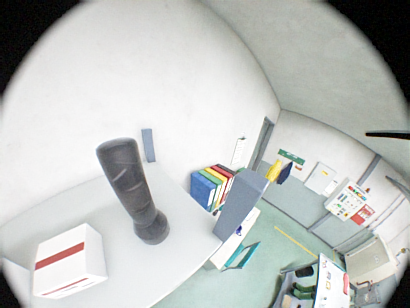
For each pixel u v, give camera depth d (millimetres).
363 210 671
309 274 889
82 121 159
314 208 1630
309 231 1762
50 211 111
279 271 1169
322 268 524
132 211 97
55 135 111
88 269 60
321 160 1293
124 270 101
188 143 523
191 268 127
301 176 1722
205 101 434
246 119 805
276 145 1932
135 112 267
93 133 202
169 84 280
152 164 370
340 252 1089
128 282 90
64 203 148
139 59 161
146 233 124
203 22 142
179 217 202
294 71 374
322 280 424
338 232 1175
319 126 1107
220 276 1171
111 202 198
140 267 113
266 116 1133
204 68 311
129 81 191
